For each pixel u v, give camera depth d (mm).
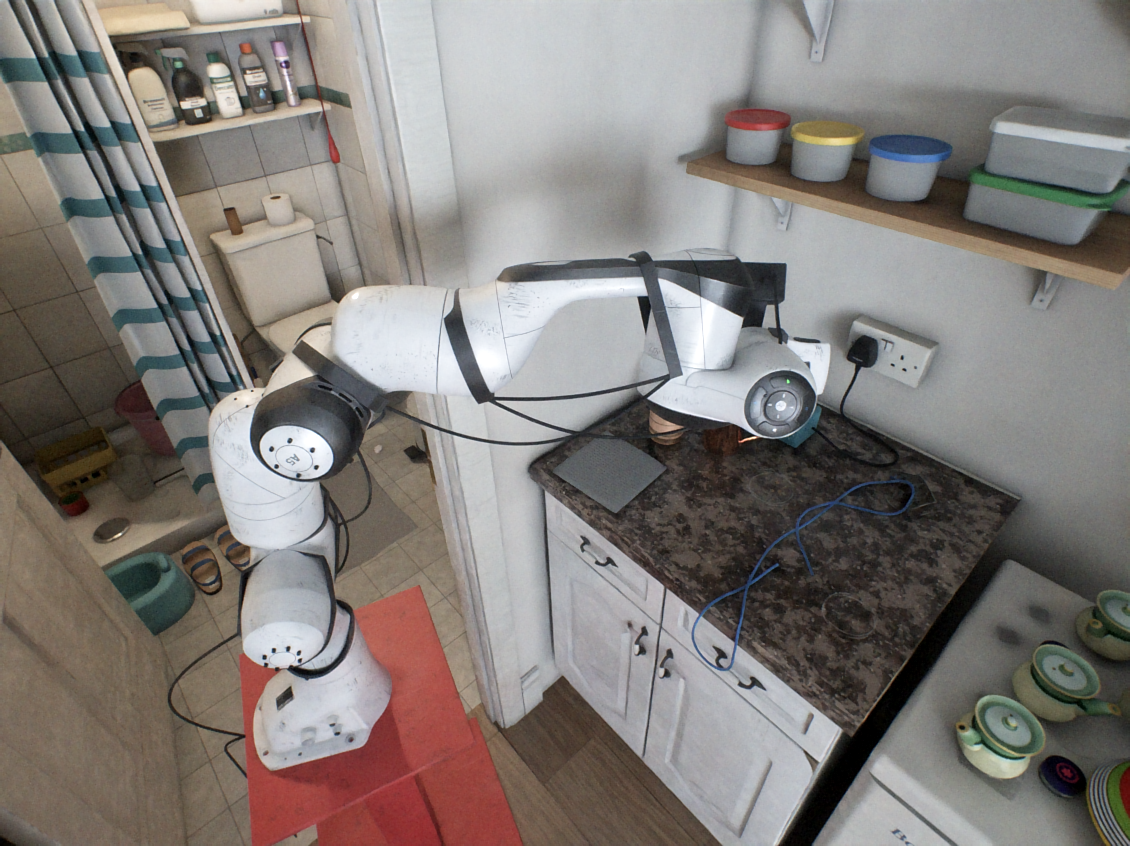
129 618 1723
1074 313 941
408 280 889
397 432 2740
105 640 1516
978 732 796
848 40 1012
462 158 827
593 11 861
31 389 2388
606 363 1262
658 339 629
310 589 784
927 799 801
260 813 916
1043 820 774
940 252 1045
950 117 952
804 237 1220
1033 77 859
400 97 723
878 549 1038
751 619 941
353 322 582
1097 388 960
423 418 1067
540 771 1622
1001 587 1042
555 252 1022
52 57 1477
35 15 1434
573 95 903
